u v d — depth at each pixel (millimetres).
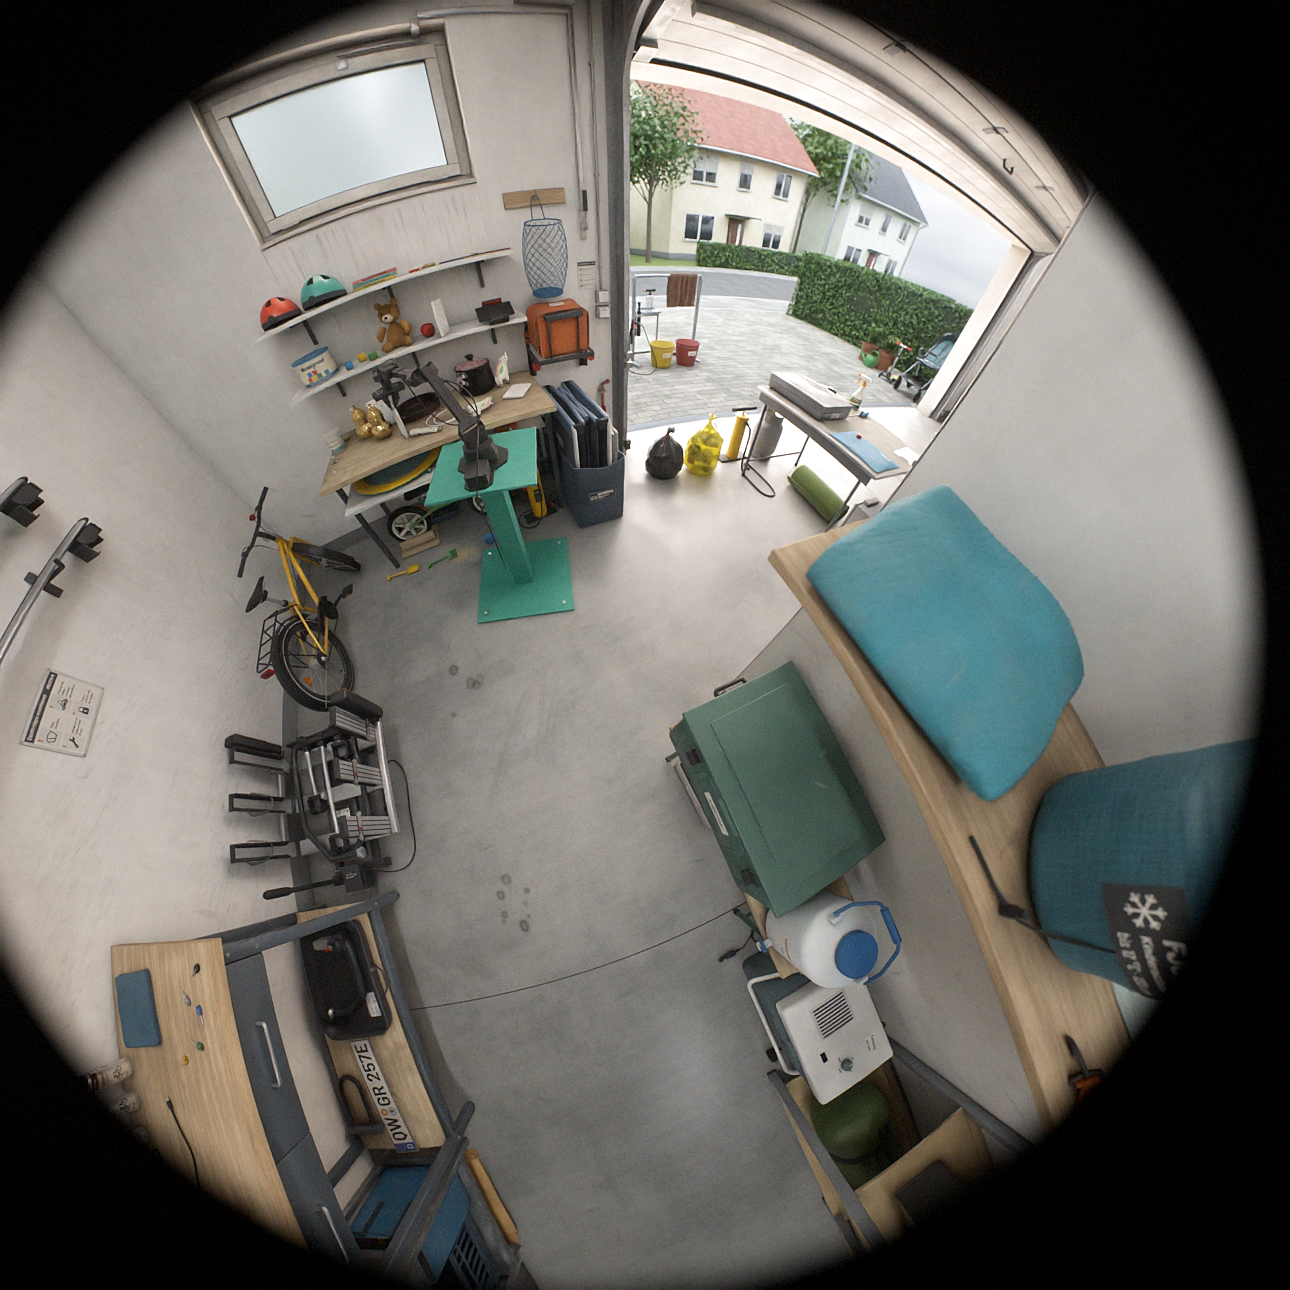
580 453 1741
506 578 1890
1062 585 226
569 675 1618
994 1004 300
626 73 452
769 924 717
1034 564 255
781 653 942
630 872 1204
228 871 790
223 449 1178
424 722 1536
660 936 1071
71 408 442
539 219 935
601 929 1098
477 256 908
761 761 733
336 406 1357
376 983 808
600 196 925
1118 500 143
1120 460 129
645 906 1134
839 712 754
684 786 1331
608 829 1292
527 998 961
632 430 2675
